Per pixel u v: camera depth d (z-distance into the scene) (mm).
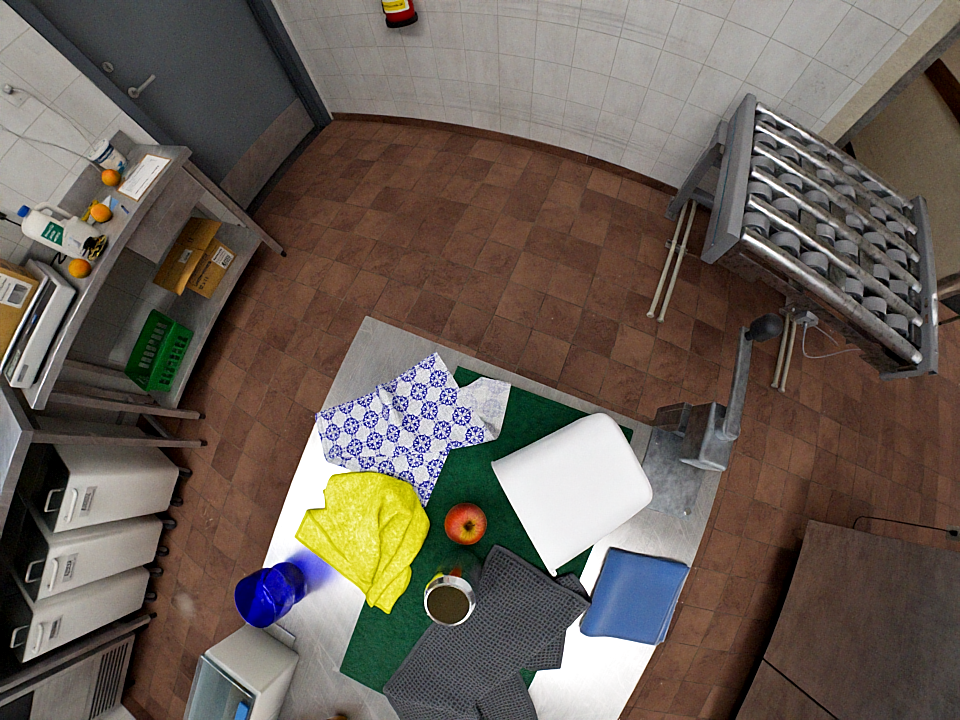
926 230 670
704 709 938
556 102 1405
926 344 610
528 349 1443
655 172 1569
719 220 833
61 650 662
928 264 647
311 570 427
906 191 1260
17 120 477
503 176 1718
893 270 684
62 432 656
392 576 410
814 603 787
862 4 453
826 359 1360
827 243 710
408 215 1668
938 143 1014
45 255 712
